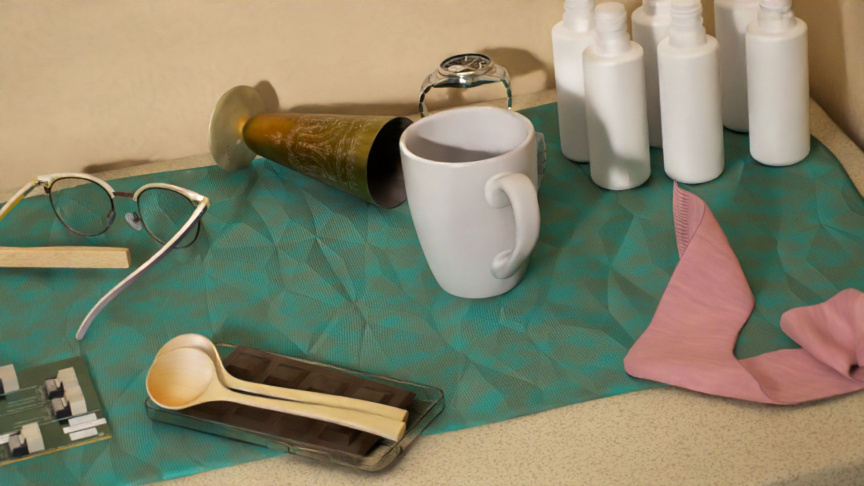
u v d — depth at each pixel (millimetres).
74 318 1421
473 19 1632
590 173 1529
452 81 1558
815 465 1193
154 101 1607
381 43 1625
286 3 1595
